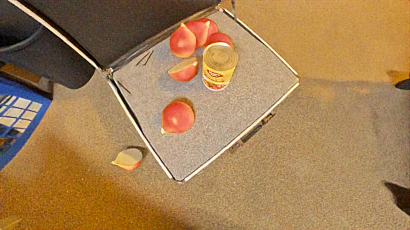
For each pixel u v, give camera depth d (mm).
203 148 368
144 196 457
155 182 471
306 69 590
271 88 413
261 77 423
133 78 424
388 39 646
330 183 456
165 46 454
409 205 438
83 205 441
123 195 457
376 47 633
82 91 566
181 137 376
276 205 444
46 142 504
